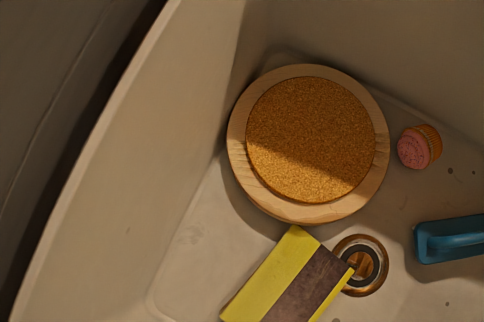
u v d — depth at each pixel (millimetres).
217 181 538
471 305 500
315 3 439
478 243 480
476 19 324
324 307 492
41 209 266
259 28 471
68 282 267
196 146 442
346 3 412
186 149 411
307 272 499
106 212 285
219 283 516
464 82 426
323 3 432
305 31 505
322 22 468
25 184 233
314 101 512
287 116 508
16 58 175
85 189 239
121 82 237
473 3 308
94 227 275
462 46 372
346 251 519
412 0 354
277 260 503
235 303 495
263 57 561
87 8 213
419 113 546
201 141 453
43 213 271
